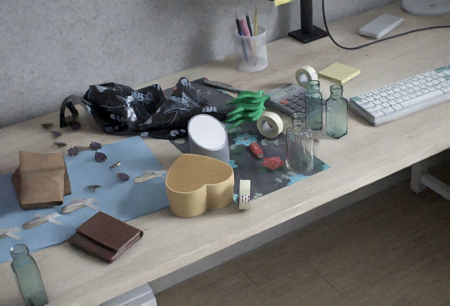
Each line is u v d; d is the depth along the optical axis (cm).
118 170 144.8
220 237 124.0
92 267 120.0
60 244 126.1
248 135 153.0
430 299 206.4
